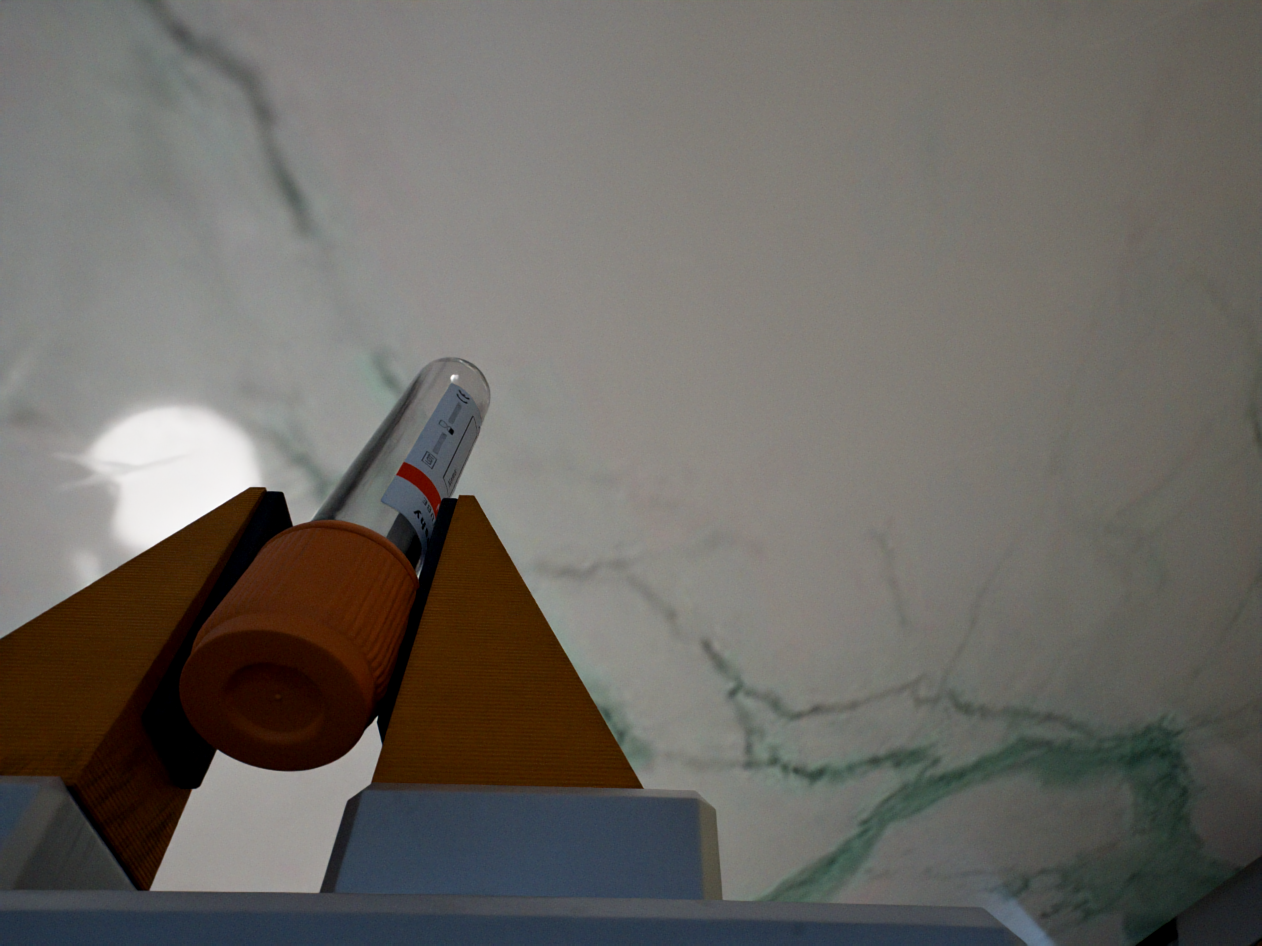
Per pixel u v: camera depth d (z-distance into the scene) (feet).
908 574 2.185
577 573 1.822
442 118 1.375
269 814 1.790
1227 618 2.793
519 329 1.561
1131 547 2.466
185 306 1.354
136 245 1.298
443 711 0.230
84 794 0.211
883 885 2.712
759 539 1.964
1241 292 2.199
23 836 0.190
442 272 1.472
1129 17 1.755
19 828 0.190
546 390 1.628
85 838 0.207
